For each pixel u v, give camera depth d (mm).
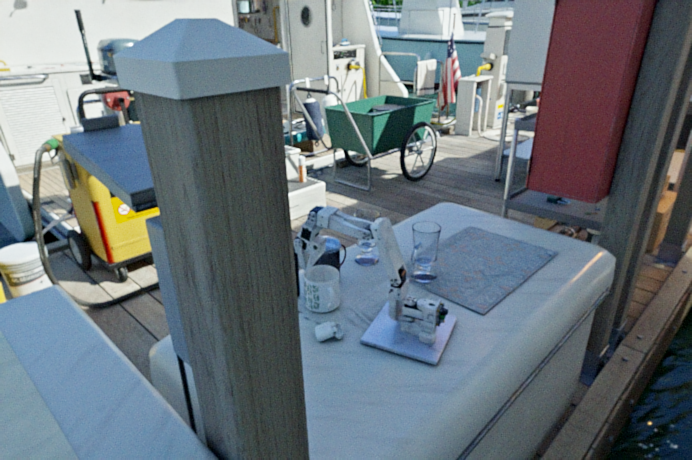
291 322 470
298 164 3308
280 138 394
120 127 598
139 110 382
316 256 1068
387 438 795
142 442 524
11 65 4510
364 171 4243
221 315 405
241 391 447
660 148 1460
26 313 765
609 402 1570
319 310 1118
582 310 1268
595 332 1712
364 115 3468
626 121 1437
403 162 3717
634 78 1366
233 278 401
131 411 566
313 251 1064
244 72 346
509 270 1289
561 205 2045
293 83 4207
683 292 2163
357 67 6743
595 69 1350
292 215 3221
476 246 1428
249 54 346
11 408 577
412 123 3800
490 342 1019
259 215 401
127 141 563
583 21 1334
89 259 2562
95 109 4596
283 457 524
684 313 2464
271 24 8237
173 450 513
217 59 328
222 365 434
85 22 4832
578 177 1476
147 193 472
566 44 1382
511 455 1249
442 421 840
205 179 354
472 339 1029
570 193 1509
